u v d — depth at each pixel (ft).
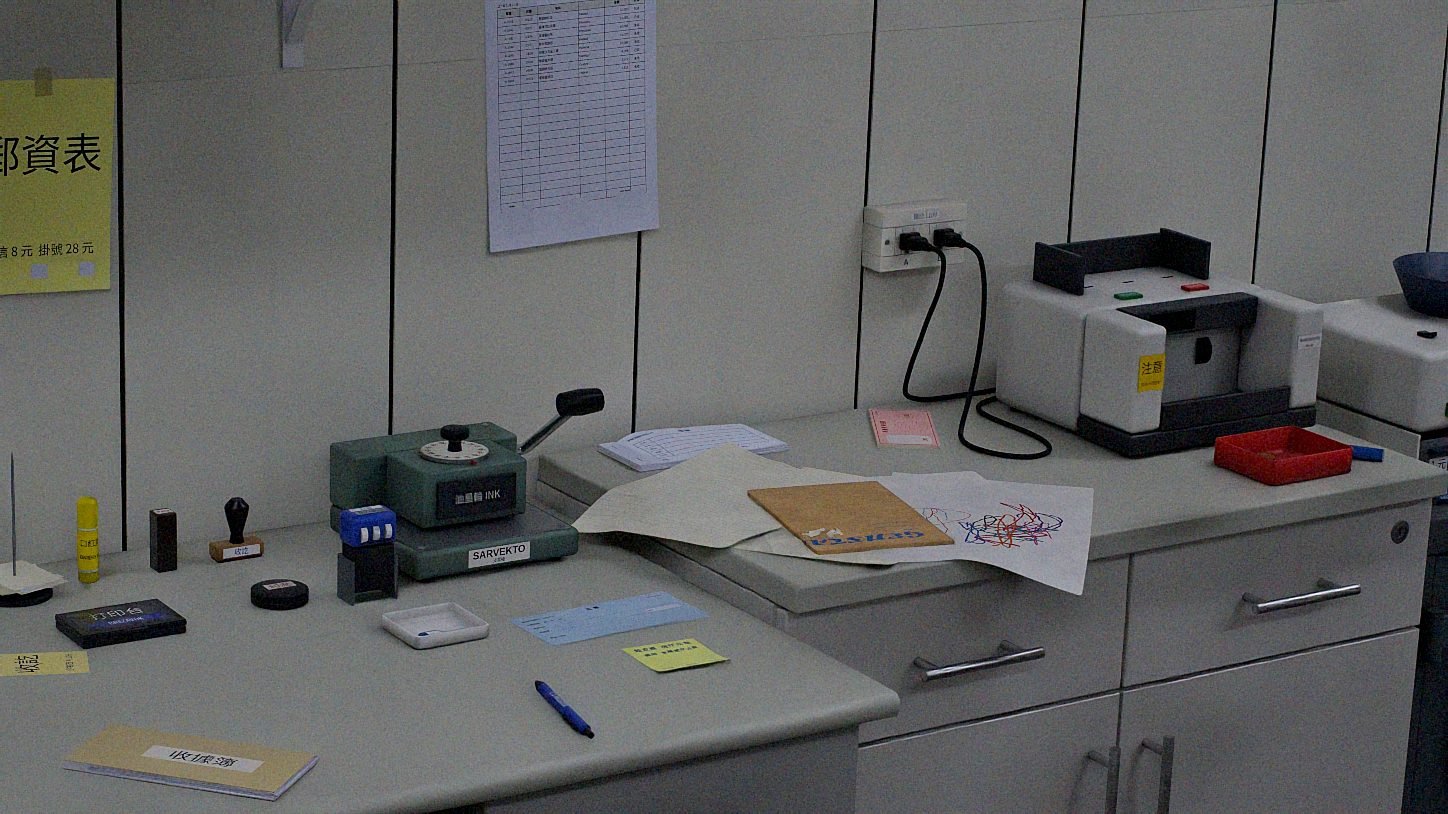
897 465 11.749
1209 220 13.284
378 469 10.968
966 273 12.653
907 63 12.248
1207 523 11.337
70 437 10.740
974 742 11.079
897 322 12.526
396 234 11.227
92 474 10.817
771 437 11.948
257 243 10.943
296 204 10.987
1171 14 12.903
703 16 11.697
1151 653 11.435
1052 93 12.668
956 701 10.988
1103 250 12.602
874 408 12.470
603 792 9.479
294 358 11.127
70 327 10.644
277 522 11.248
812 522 11.010
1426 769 12.610
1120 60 12.816
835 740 9.914
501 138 11.360
